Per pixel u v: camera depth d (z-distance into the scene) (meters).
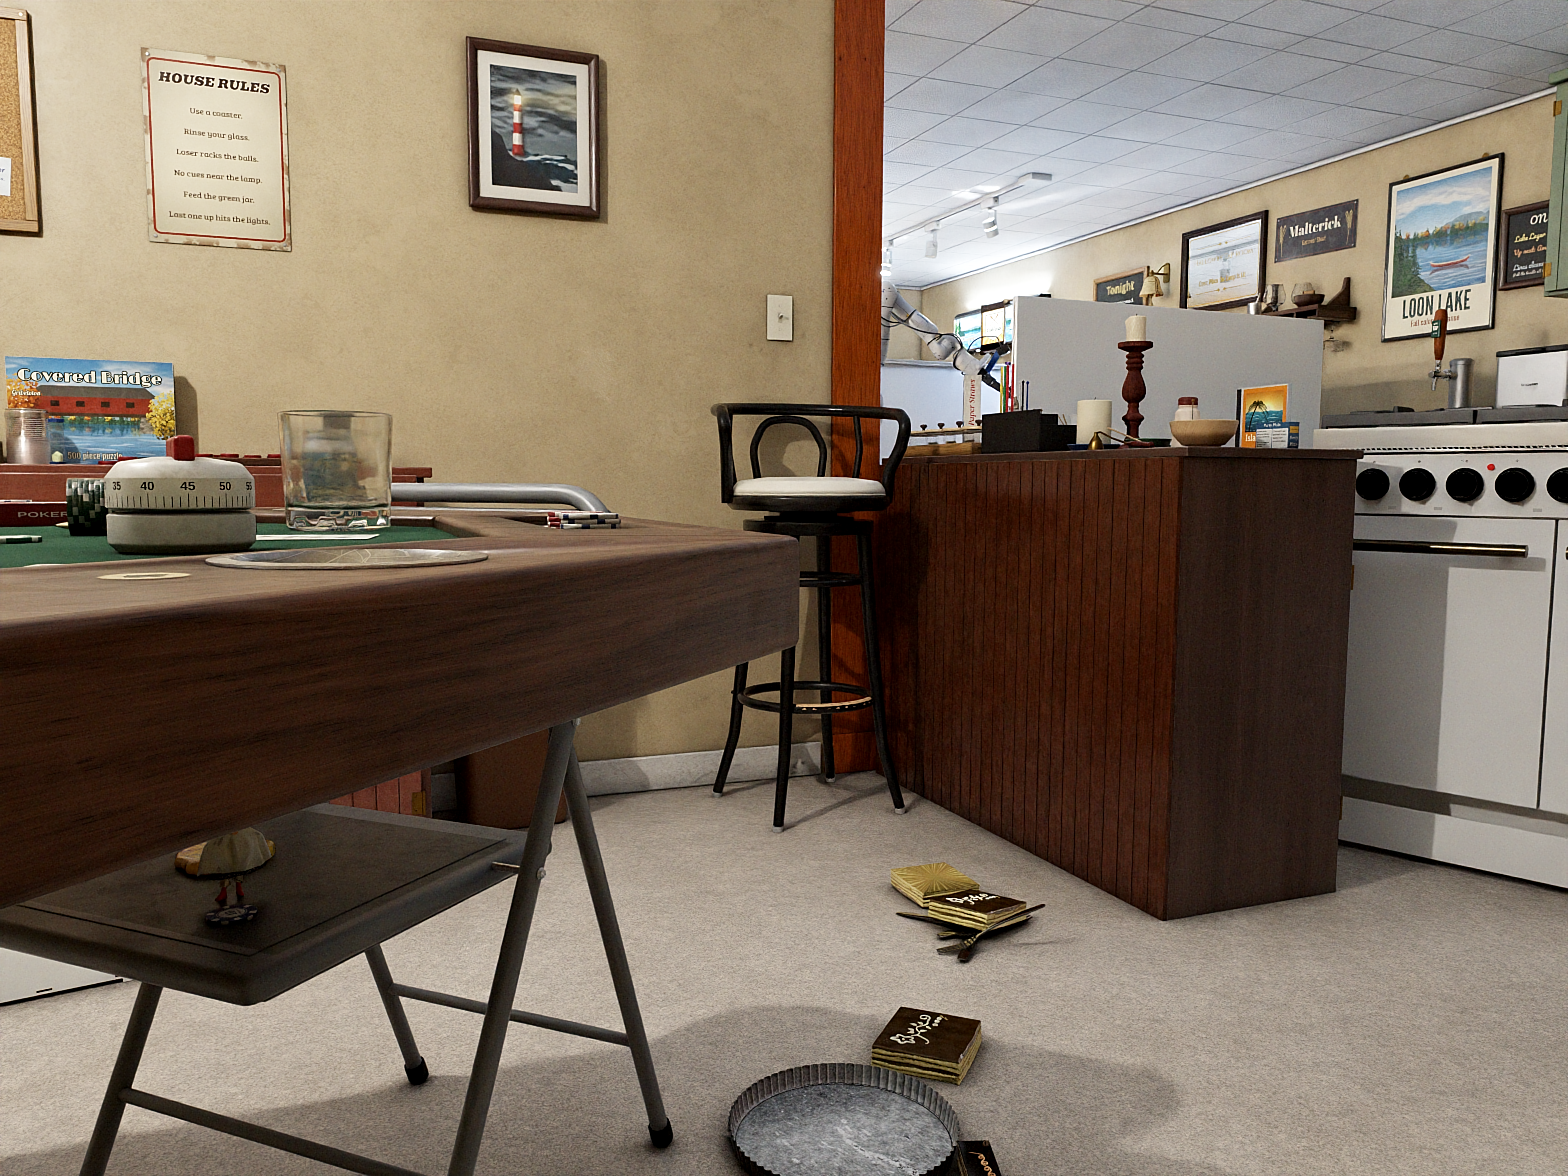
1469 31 3.628
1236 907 2.188
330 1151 1.056
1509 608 2.309
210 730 0.281
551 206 2.772
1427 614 2.417
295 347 2.615
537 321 2.808
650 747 3.009
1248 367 4.001
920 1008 1.769
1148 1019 1.736
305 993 1.811
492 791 2.632
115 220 2.465
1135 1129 1.440
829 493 2.640
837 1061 1.606
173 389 2.467
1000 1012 1.757
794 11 2.980
